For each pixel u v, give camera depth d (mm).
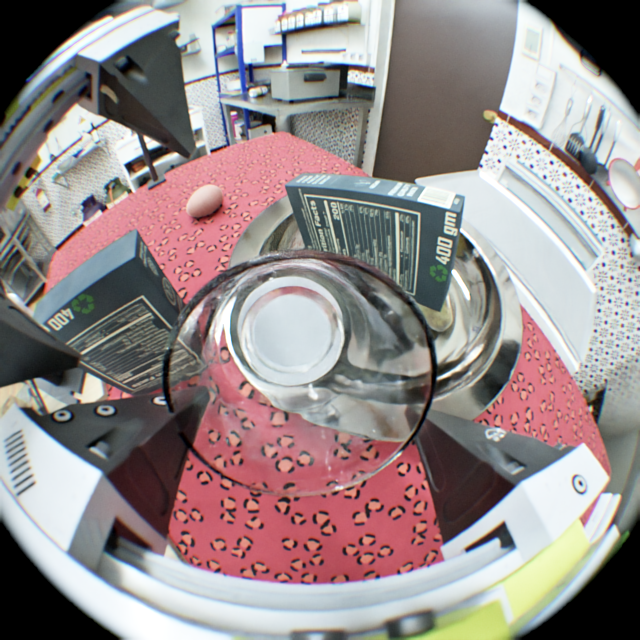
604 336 488
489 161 698
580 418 229
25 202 791
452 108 721
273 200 450
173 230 413
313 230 292
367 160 1368
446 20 297
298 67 743
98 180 1465
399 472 228
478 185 601
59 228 1405
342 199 228
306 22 614
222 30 899
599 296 480
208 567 153
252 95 1010
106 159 1369
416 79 733
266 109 850
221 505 202
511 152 580
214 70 1322
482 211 518
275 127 1923
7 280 801
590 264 415
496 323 270
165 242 396
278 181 490
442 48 472
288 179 494
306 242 319
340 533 192
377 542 185
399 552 175
